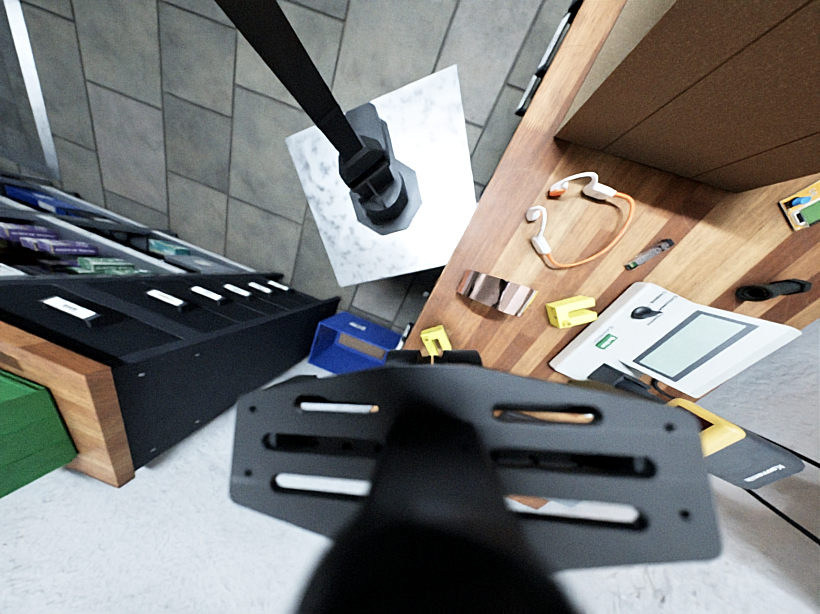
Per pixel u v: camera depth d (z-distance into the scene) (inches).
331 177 18.34
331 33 33.90
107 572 16.27
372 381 2.23
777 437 11.09
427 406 2.11
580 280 12.04
